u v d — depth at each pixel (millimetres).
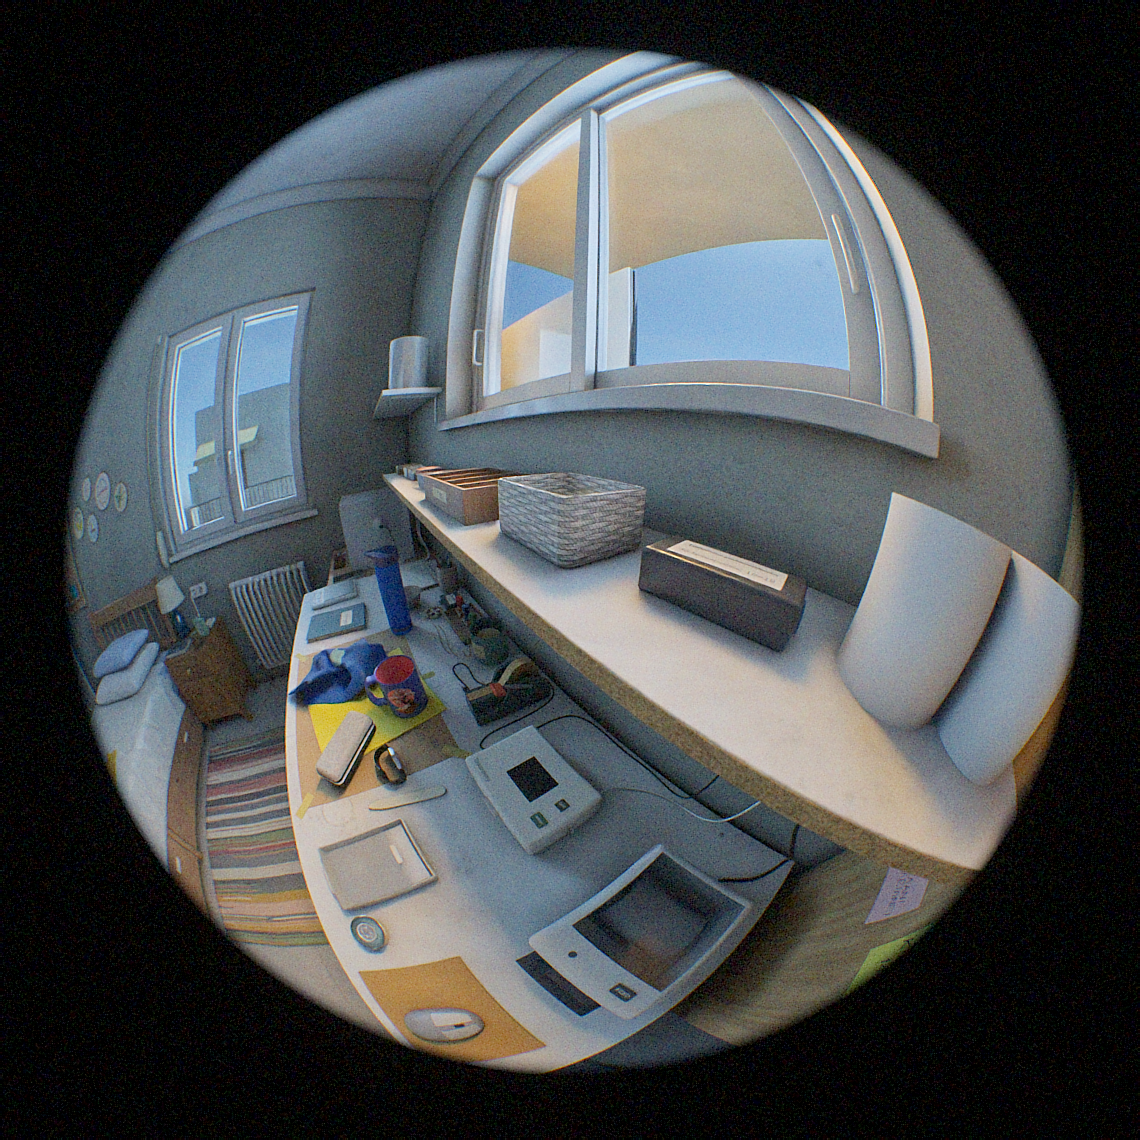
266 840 338
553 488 353
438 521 367
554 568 244
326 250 593
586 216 342
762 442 226
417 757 418
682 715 111
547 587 214
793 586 147
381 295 988
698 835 302
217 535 828
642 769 432
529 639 711
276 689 1118
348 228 582
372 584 999
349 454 1271
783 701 110
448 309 716
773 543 242
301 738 368
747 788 84
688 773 386
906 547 78
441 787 370
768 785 76
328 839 212
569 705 575
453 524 354
